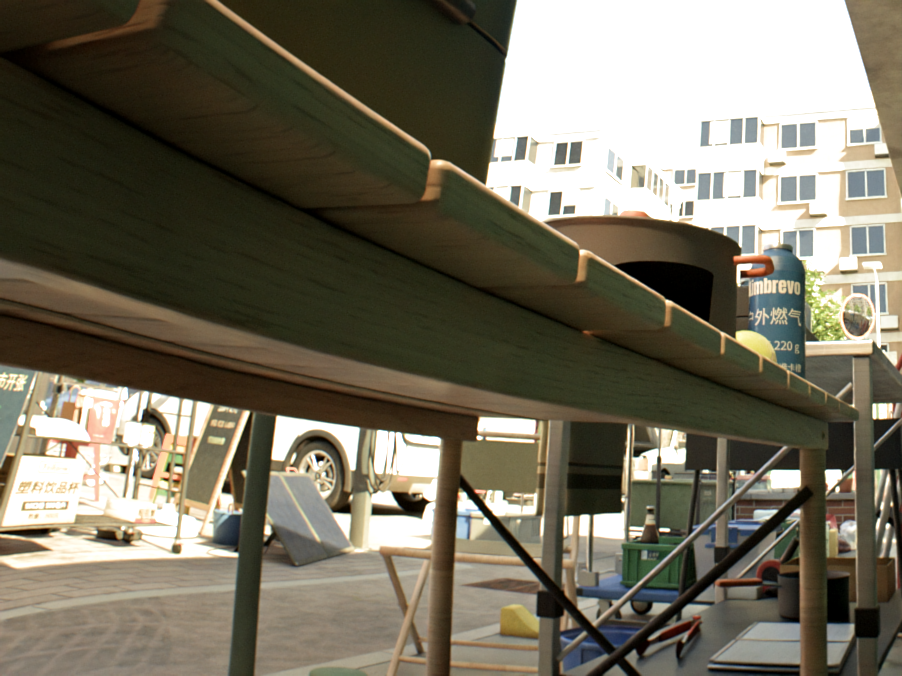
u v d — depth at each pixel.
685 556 2.135
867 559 1.018
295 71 0.153
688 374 0.503
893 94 4.009
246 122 0.148
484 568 4.205
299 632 2.141
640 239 0.628
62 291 0.348
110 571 2.496
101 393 14.420
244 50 0.139
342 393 0.823
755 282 0.959
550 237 0.262
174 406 7.272
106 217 0.137
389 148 0.183
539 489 1.246
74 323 0.468
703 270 0.530
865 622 0.983
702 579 0.896
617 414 0.392
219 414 4.450
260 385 0.702
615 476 1.419
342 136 0.167
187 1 0.125
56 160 0.126
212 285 0.165
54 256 0.124
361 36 0.235
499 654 2.250
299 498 3.986
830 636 1.307
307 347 0.196
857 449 1.079
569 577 1.993
